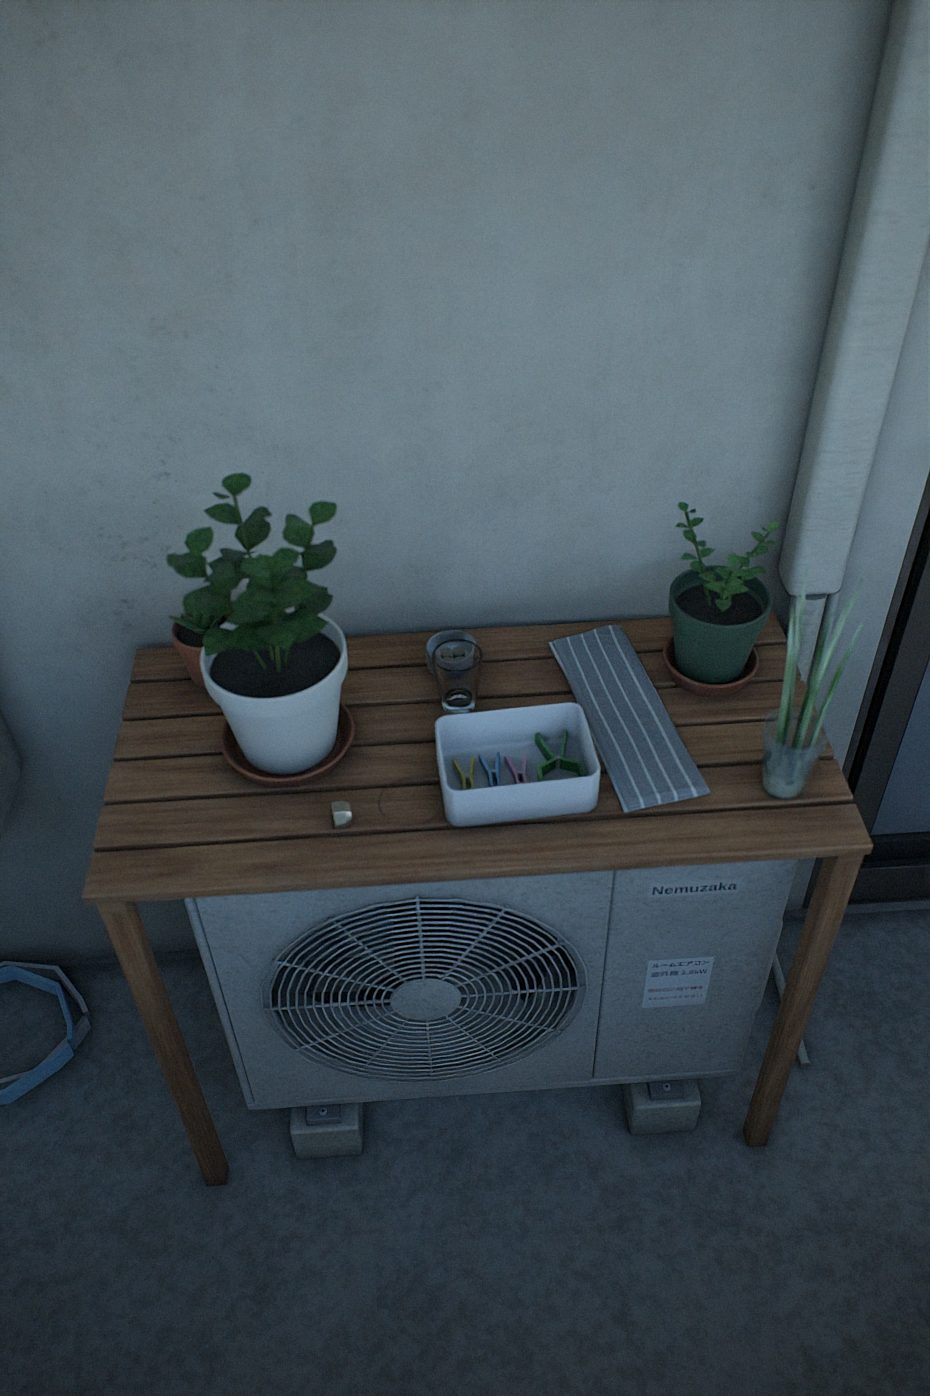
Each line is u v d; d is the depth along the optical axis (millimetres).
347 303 1232
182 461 1348
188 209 1155
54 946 1967
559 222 1188
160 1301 1580
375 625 1534
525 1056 1616
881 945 1973
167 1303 1578
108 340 1243
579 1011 1532
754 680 1439
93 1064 1844
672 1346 1524
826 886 1297
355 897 1347
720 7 1064
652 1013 1560
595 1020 1563
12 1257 1628
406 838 1260
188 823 1284
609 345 1283
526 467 1383
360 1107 1720
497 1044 1577
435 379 1298
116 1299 1584
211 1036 1875
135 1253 1628
